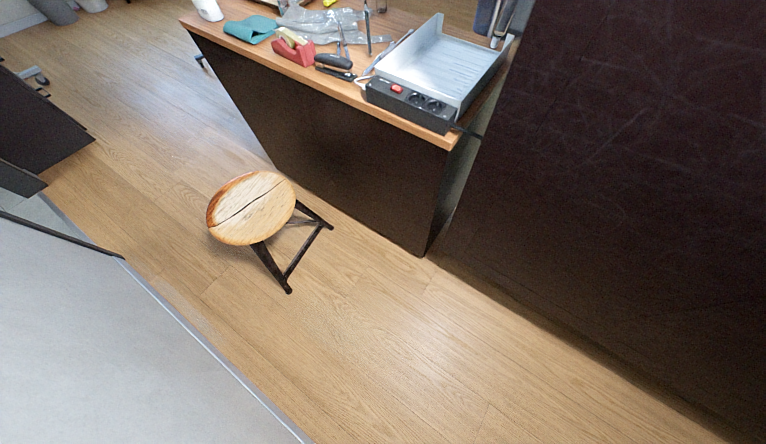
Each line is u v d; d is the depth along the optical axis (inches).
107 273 45.57
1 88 56.94
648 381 44.97
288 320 49.97
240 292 52.59
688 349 27.27
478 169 24.86
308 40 29.15
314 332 48.95
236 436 30.64
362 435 41.51
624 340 32.93
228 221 38.77
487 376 45.39
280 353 47.22
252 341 48.20
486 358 46.74
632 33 12.36
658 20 11.61
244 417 35.00
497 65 28.65
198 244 57.77
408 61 30.63
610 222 20.97
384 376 45.43
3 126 59.50
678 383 33.34
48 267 35.46
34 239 39.43
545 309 38.83
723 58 11.37
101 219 60.94
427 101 24.28
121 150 71.57
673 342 27.80
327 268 55.00
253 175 42.88
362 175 40.35
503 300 51.69
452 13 108.78
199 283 53.51
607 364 46.24
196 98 82.31
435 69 29.73
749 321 20.55
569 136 17.67
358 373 45.66
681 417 42.53
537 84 16.35
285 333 48.85
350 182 44.99
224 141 73.13
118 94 83.38
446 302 51.53
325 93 29.68
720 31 10.88
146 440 22.56
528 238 28.47
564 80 15.36
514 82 17.04
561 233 25.03
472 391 44.33
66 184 65.94
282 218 38.93
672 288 22.43
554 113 17.10
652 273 22.44
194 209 62.22
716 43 11.17
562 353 47.10
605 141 16.62
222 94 83.24
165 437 24.09
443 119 23.21
